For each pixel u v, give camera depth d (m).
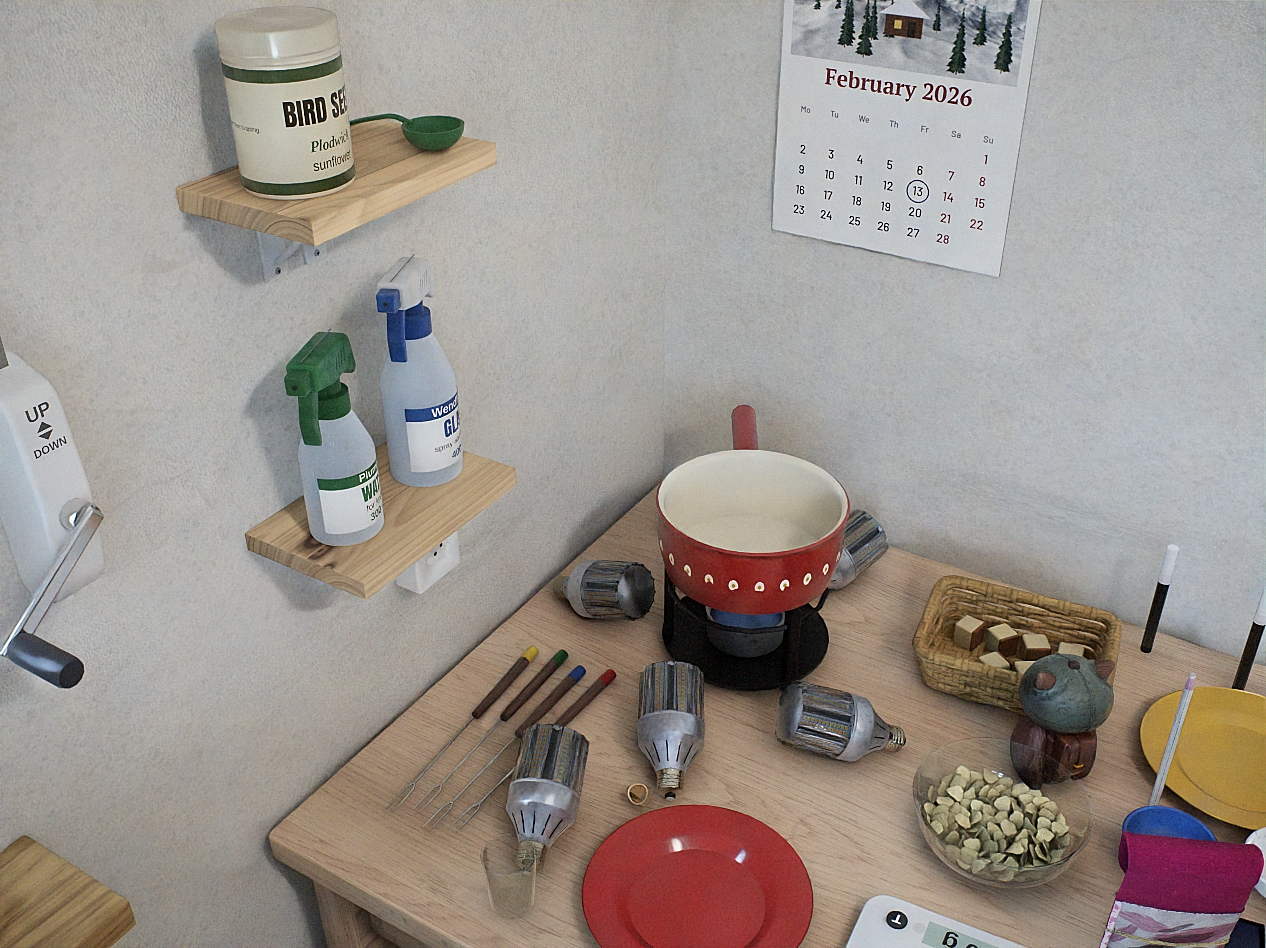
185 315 0.943
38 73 0.787
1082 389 1.359
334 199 0.878
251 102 0.842
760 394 1.587
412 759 1.251
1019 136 1.264
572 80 1.289
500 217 1.249
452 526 1.085
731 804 1.202
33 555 0.849
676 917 1.085
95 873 1.020
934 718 1.303
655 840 1.145
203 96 0.901
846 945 1.047
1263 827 1.151
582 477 1.540
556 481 1.488
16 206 0.800
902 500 1.547
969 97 1.273
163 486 0.970
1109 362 1.329
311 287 1.049
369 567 1.018
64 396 0.870
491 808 1.197
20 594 0.884
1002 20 1.222
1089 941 1.069
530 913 1.094
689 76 1.435
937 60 1.273
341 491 1.011
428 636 1.345
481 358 1.288
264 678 1.135
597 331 1.473
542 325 1.369
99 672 0.966
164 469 0.966
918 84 1.294
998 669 1.274
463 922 1.086
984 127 1.279
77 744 0.967
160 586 0.996
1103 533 1.424
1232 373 1.267
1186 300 1.258
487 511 1.377
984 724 1.295
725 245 1.513
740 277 1.523
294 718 1.187
